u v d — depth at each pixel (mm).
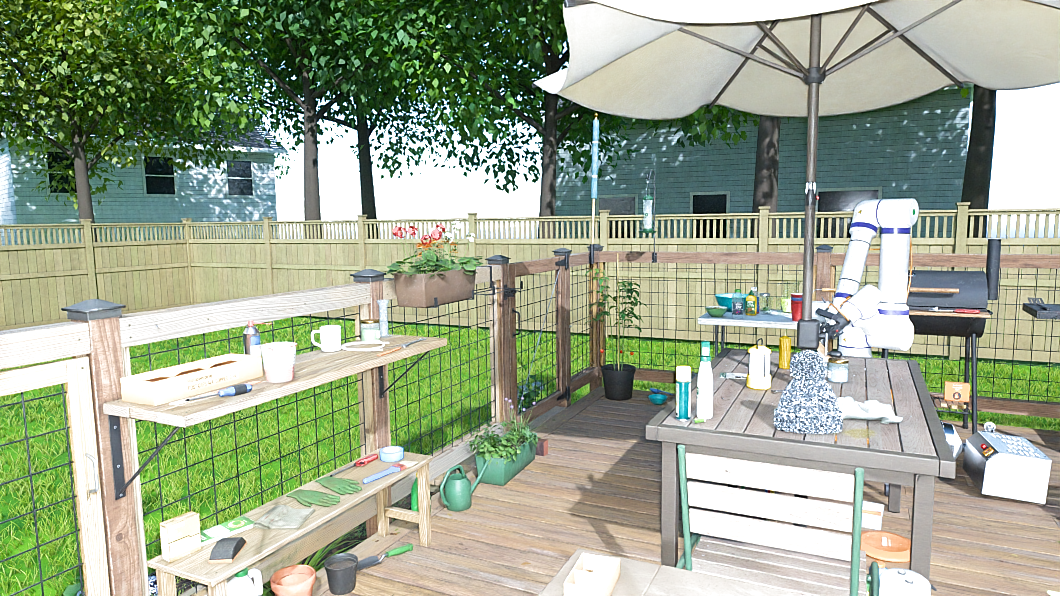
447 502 3368
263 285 13769
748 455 2221
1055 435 4403
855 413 2304
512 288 4008
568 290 5178
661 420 2351
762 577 1879
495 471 3690
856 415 2306
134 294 13594
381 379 3159
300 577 2578
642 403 5309
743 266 9687
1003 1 2421
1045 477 3318
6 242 11592
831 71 2606
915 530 2020
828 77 3227
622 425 4752
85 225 12671
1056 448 4162
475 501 3502
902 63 3140
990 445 3507
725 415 2444
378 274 3097
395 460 2960
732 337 9845
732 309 4670
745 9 1942
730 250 9741
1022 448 3471
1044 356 8266
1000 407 4628
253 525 2328
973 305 4120
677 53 2997
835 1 1804
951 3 2419
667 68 3085
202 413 1892
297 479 4893
